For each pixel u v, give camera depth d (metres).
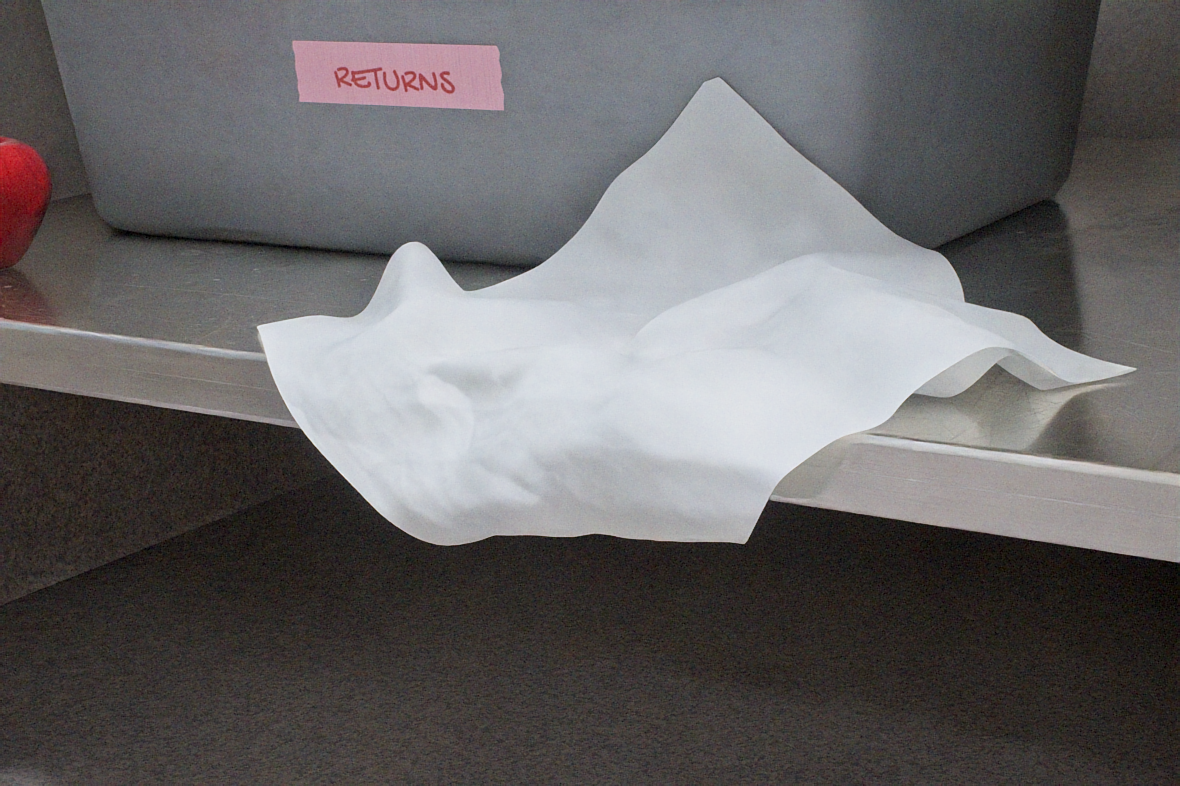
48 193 1.084
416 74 1.036
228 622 1.322
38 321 0.969
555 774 1.093
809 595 1.337
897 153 0.976
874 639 1.261
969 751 1.105
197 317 0.967
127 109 1.139
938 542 1.428
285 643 1.284
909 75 0.969
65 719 1.182
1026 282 0.986
